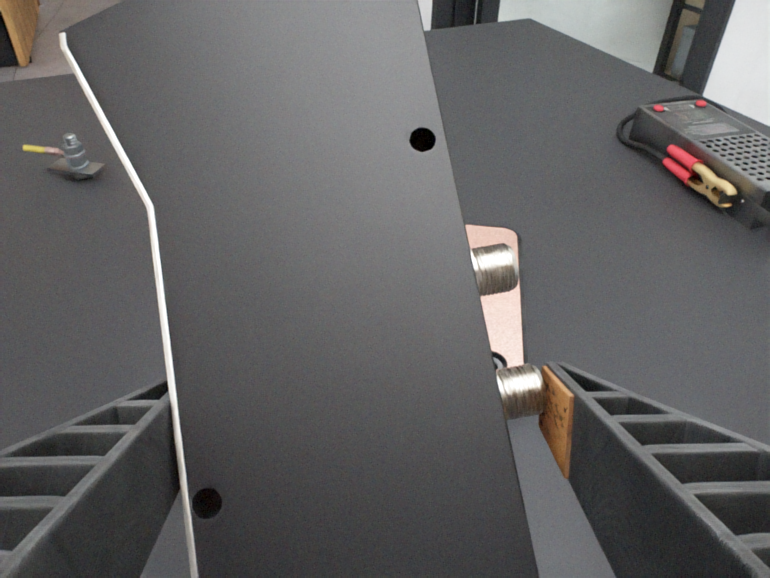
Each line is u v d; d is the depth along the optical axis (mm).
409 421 121
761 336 461
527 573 116
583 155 696
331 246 127
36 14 4237
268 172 129
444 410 121
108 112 130
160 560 322
